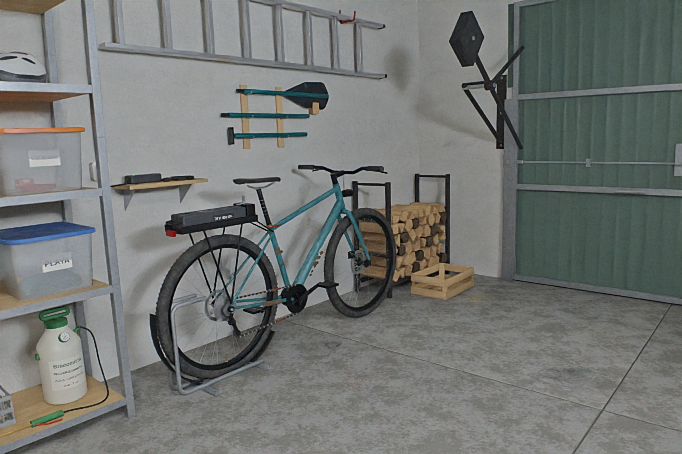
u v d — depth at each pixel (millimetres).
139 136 2634
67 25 2316
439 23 4297
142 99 2627
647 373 2476
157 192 2739
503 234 4156
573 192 3787
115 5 2397
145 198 2690
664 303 3484
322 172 3688
